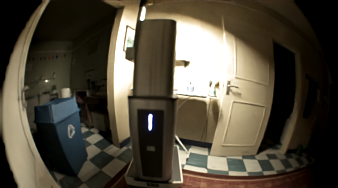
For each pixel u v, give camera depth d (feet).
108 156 4.075
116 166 3.594
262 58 2.965
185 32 4.212
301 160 2.030
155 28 1.457
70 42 7.000
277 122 9.705
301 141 2.689
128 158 4.209
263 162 3.500
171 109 1.812
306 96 2.129
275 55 8.494
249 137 4.041
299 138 2.803
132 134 1.955
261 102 3.519
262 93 3.407
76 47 7.437
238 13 2.852
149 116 1.819
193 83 4.806
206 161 4.277
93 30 6.035
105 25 5.509
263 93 3.393
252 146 4.118
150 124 1.859
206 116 4.985
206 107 4.881
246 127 3.959
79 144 3.080
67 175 2.201
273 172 2.604
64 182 1.827
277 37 2.284
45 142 1.706
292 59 5.877
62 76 7.699
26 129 0.436
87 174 2.728
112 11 4.772
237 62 3.345
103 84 5.249
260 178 2.616
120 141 4.788
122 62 4.100
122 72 4.263
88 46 6.617
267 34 2.430
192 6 3.569
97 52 6.342
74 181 2.138
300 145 2.554
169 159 2.134
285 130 4.512
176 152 3.657
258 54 2.970
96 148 4.425
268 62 2.911
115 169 3.423
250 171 3.206
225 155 4.501
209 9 3.356
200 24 3.839
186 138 5.624
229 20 2.806
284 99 10.752
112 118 4.429
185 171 3.704
